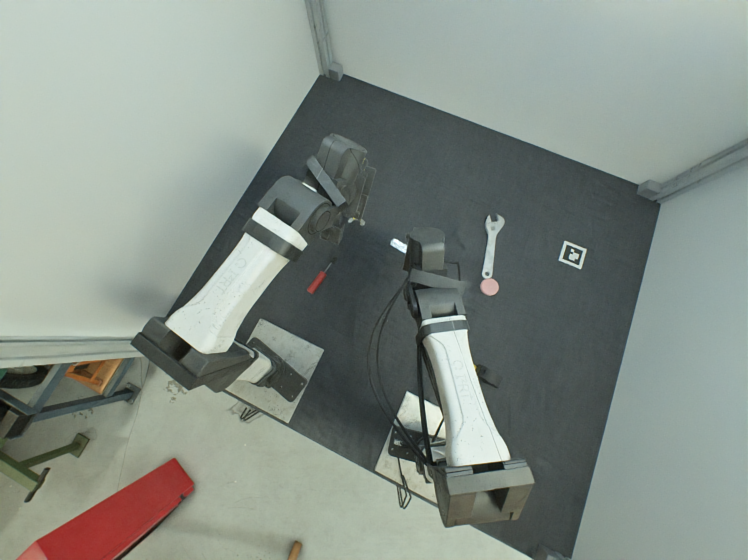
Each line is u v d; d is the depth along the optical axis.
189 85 0.570
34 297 0.476
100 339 0.610
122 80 0.462
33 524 1.395
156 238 0.651
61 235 0.475
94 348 0.579
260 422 1.497
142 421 1.504
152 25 0.468
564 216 0.844
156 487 1.268
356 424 0.715
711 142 0.677
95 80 0.430
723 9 0.485
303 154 0.905
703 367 0.559
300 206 0.341
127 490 1.166
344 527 1.380
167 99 0.542
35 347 0.475
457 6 0.655
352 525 1.382
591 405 0.720
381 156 0.900
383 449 0.692
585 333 0.762
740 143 0.646
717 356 0.544
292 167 0.894
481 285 0.786
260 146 0.853
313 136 0.921
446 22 0.695
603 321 0.770
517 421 0.713
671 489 0.522
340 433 0.711
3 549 1.371
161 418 1.507
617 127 0.742
